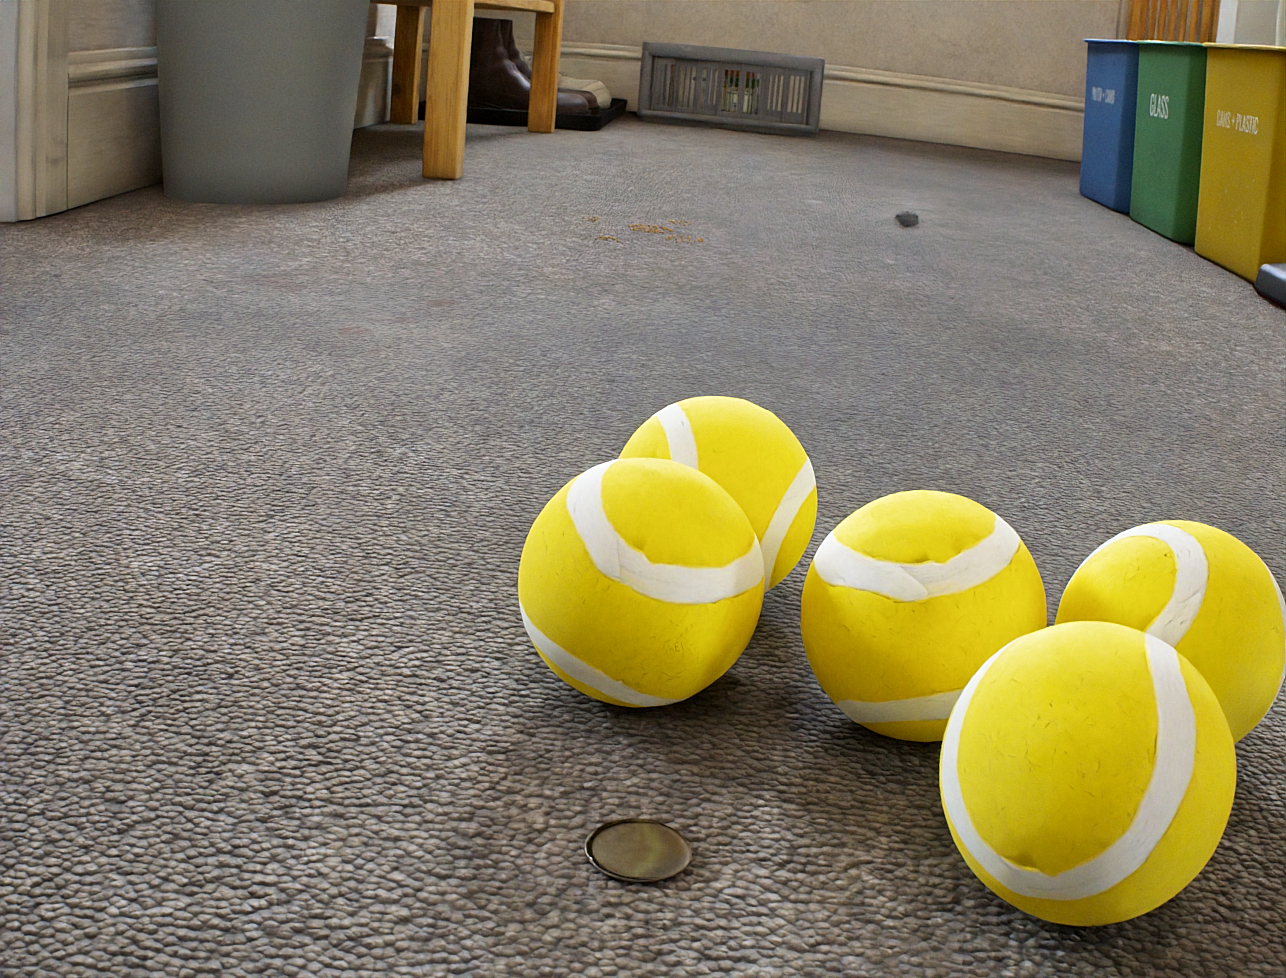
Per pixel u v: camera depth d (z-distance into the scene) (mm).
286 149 1194
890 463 601
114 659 363
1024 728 262
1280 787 347
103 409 582
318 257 966
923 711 333
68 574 413
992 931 282
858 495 556
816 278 1042
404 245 1037
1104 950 276
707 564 338
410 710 356
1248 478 632
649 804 323
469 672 380
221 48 1139
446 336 759
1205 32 2247
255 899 270
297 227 1091
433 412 616
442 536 475
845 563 341
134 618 389
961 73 2839
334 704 354
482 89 2300
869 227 1368
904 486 572
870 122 2872
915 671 328
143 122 1255
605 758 342
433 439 578
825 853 308
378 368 682
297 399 619
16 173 1047
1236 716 327
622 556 334
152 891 268
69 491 482
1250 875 305
